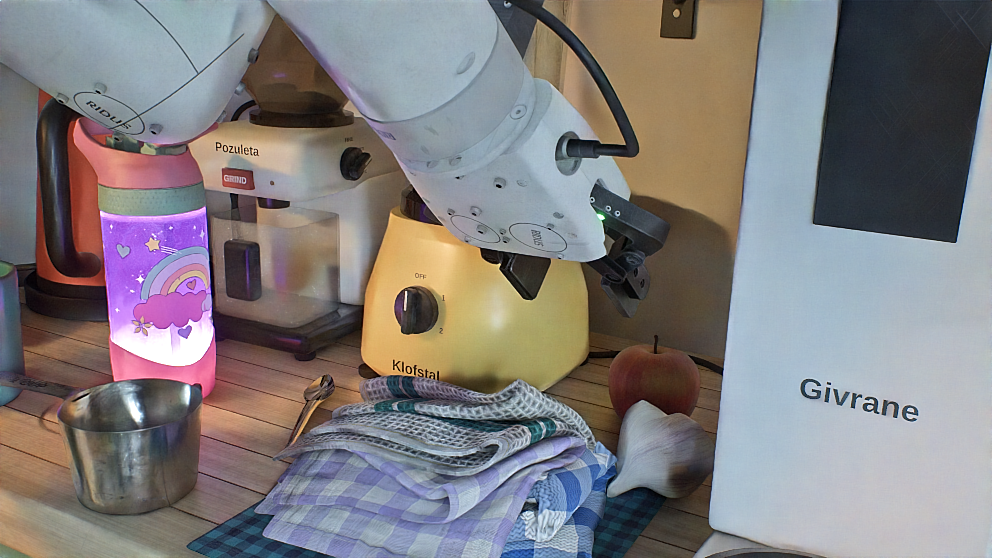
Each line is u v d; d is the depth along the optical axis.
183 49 0.366
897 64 0.408
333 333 0.822
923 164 0.411
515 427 0.543
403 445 0.560
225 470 0.618
